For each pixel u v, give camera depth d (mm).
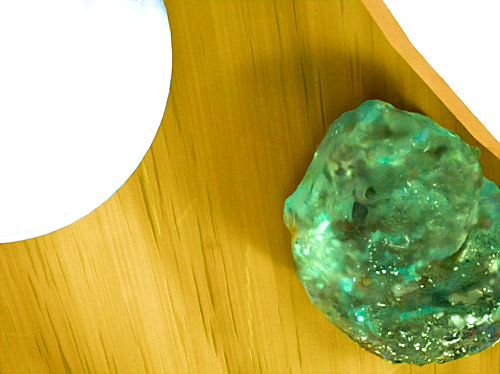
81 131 119
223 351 186
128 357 189
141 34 123
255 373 188
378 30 147
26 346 189
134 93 122
